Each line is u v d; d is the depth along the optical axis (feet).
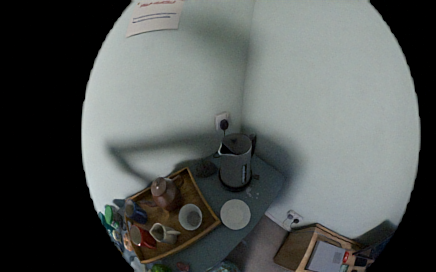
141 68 0.415
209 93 1.324
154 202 0.640
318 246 0.923
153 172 0.934
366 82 0.467
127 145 0.508
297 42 0.891
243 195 1.283
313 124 1.200
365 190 0.665
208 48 0.943
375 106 0.451
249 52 1.440
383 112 0.357
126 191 0.448
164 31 0.393
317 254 0.763
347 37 0.391
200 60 0.961
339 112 0.882
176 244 0.465
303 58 0.951
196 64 0.950
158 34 0.359
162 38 0.430
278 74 1.290
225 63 1.271
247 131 2.226
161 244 0.346
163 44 0.485
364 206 0.630
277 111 1.544
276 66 1.255
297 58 1.004
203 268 0.354
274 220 2.874
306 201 1.674
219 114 1.605
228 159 1.037
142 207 0.560
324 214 1.384
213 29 0.814
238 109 2.012
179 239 0.538
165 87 0.772
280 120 1.563
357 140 0.764
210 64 1.100
